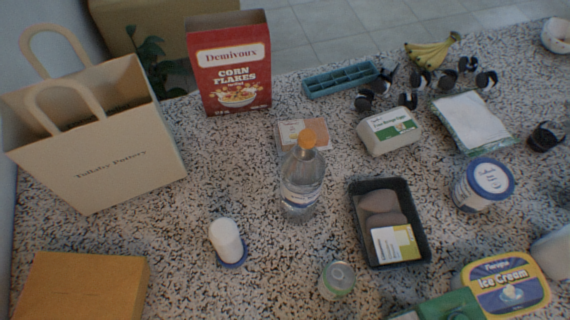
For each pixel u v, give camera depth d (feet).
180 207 2.762
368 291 2.470
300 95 3.389
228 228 2.104
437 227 2.730
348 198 2.840
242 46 2.595
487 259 2.303
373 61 3.658
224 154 3.024
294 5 8.870
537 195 2.896
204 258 2.561
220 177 2.908
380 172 2.972
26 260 2.510
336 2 8.982
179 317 2.350
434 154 3.080
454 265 2.579
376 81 3.264
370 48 8.121
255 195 2.833
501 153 3.105
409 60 3.682
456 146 3.131
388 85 3.286
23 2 3.801
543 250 2.489
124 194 2.701
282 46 8.074
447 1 9.158
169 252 2.576
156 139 2.358
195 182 2.878
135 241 2.610
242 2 8.881
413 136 2.947
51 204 2.742
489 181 2.510
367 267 2.558
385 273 2.538
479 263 2.294
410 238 2.518
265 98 3.162
